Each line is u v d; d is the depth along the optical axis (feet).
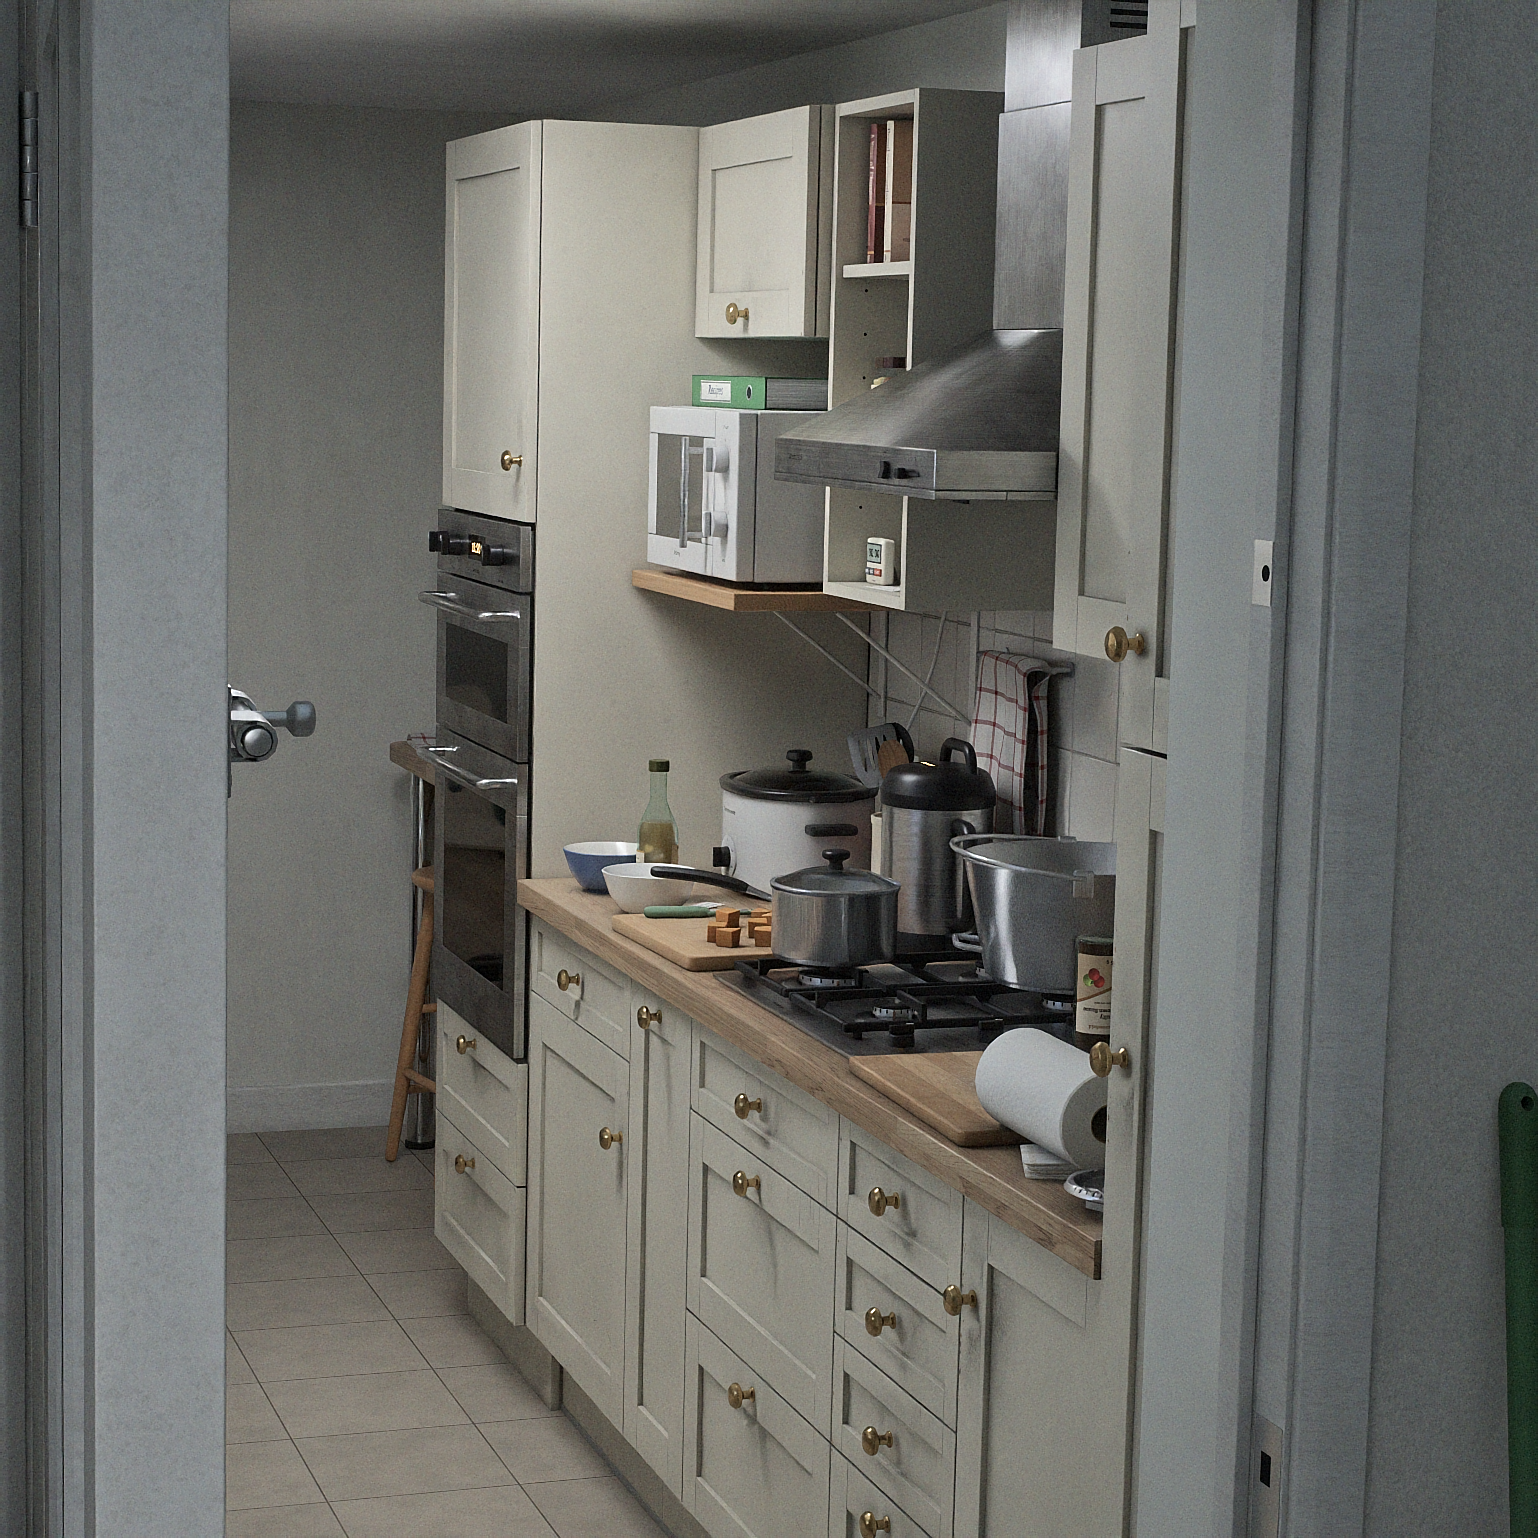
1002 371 13.306
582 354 17.153
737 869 16.955
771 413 15.808
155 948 3.524
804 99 18.813
